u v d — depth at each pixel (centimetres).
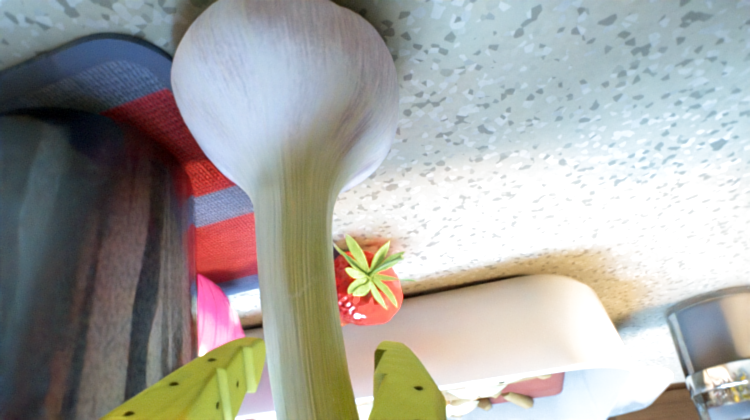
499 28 14.5
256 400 29.2
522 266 28.3
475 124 17.9
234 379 10.5
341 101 12.0
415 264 27.1
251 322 32.5
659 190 22.6
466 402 38.5
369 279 23.7
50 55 13.8
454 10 13.8
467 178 20.7
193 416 9.0
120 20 13.3
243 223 21.9
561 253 27.3
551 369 25.1
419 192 21.3
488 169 20.3
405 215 22.8
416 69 15.6
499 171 20.5
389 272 24.7
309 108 11.8
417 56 15.1
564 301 26.9
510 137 18.7
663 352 46.7
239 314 31.2
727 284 33.1
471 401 39.7
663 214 24.5
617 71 16.2
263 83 11.6
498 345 26.5
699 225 25.7
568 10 14.1
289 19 11.5
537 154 19.7
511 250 26.6
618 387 30.5
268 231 11.6
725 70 16.6
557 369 25.0
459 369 26.5
